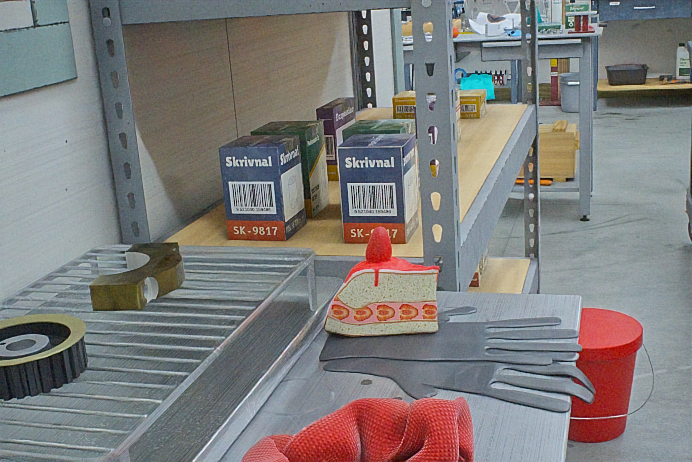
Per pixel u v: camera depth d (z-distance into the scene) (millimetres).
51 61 1017
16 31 956
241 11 1041
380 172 1120
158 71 1273
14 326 704
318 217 1289
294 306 945
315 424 604
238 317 763
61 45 1035
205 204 1425
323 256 1117
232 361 821
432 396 736
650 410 2517
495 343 823
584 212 4301
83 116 1094
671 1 6817
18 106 974
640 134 6207
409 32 4572
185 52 1352
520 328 857
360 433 615
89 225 1111
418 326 852
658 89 7674
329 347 842
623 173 5173
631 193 4743
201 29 1402
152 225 1263
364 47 2210
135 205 1150
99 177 1131
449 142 1015
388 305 849
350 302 849
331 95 2045
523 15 2086
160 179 1283
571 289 3463
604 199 4667
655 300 3294
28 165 992
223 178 1187
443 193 1034
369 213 1140
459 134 1749
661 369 2755
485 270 2163
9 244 963
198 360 681
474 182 1424
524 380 749
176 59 1324
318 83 1955
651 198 4622
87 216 1106
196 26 1385
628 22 7584
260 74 1637
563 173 4413
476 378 759
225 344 716
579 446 2362
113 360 842
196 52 1387
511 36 4143
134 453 672
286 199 1186
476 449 652
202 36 1406
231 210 1197
